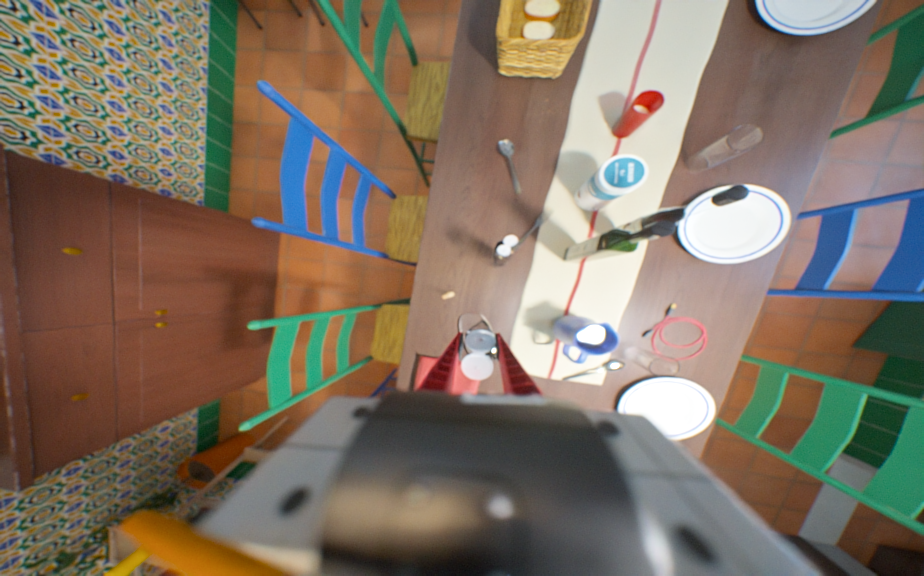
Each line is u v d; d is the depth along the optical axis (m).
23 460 0.673
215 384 1.177
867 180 1.087
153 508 1.151
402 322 0.924
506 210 0.548
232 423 1.610
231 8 1.216
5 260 0.589
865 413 1.201
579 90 0.501
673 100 0.487
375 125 1.261
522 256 0.558
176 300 0.953
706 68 0.475
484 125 0.528
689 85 0.481
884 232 1.108
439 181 0.553
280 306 1.457
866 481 1.266
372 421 0.054
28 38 0.739
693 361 0.553
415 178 1.278
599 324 0.428
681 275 0.531
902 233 0.510
